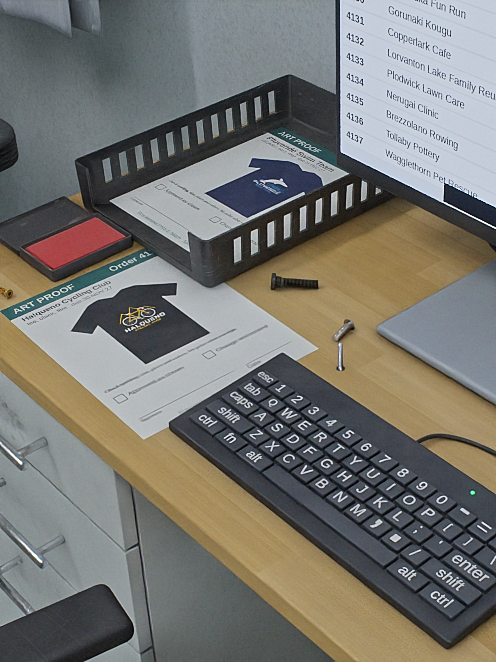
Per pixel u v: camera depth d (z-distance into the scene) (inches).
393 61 49.65
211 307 54.09
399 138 51.25
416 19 47.72
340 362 50.08
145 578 52.81
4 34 93.14
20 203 103.24
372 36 50.00
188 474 45.74
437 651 38.81
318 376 48.74
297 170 63.02
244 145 65.37
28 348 52.30
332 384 49.55
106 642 42.32
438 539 41.61
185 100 77.87
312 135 65.98
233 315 53.55
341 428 46.23
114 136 86.60
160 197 61.41
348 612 40.22
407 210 59.84
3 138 67.67
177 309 54.08
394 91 50.33
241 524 43.59
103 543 52.78
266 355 51.22
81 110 88.73
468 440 46.32
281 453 45.52
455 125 48.44
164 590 53.97
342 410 47.10
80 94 87.90
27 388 51.00
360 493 43.52
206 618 56.90
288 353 51.26
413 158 51.09
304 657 64.02
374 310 53.43
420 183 51.38
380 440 45.68
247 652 60.35
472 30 45.74
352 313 53.32
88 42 84.12
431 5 46.81
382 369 50.18
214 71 74.18
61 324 53.56
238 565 42.44
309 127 66.67
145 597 53.47
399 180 52.32
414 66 48.85
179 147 63.62
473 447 46.25
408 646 39.02
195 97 76.87
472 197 49.32
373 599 40.61
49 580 60.54
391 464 44.49
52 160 95.48
